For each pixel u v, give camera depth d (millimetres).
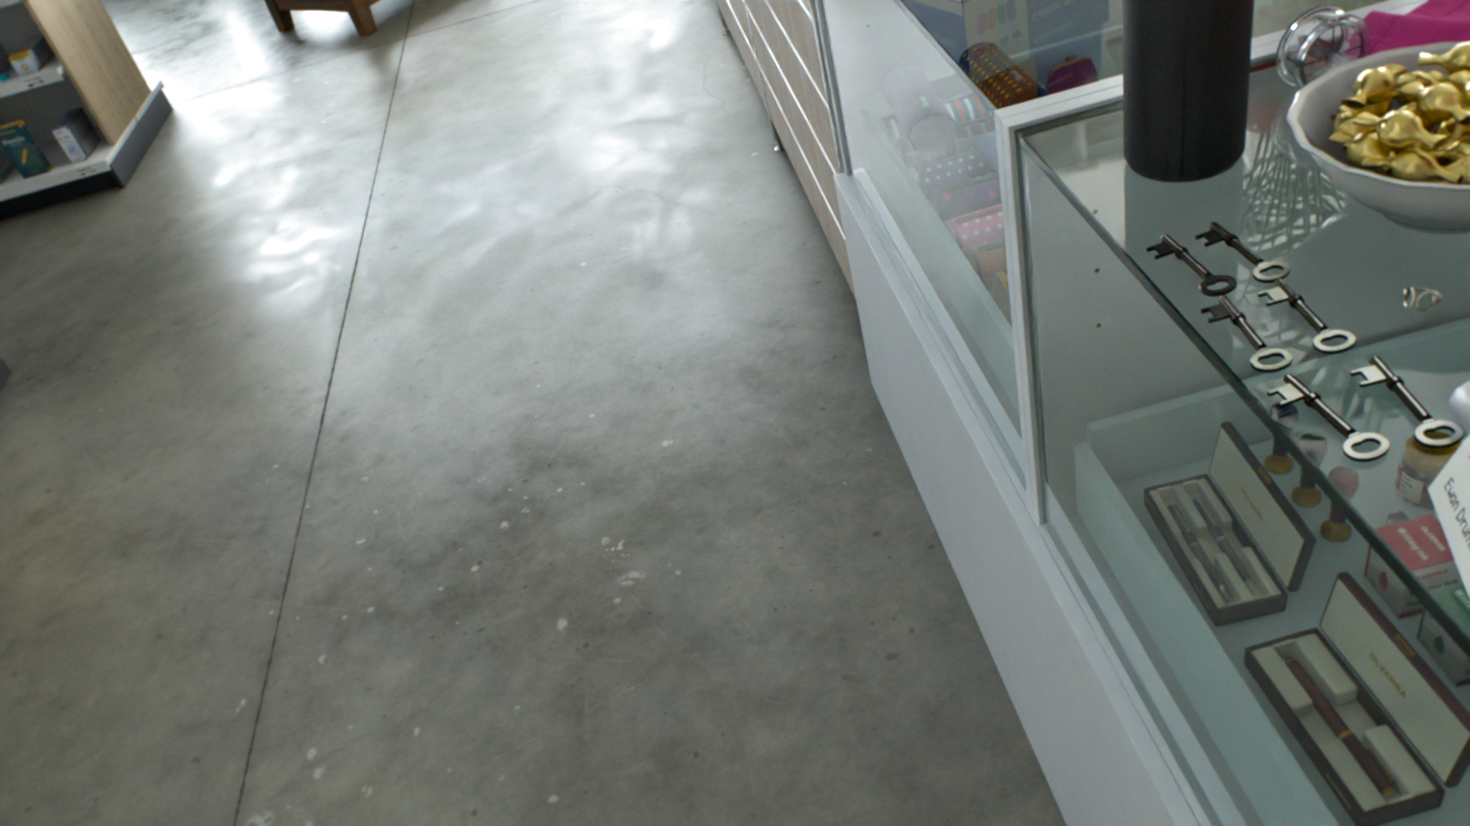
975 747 1628
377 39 4851
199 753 1937
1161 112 836
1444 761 872
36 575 2429
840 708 1728
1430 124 759
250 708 1993
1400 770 897
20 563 2475
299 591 2204
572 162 3457
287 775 1859
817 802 1614
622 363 2567
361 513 2351
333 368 2824
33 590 2391
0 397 3089
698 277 2782
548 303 2842
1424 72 787
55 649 2228
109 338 3220
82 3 4186
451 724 1867
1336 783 905
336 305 3077
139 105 4420
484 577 2122
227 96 4695
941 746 1641
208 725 1983
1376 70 759
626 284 2831
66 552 2470
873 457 2145
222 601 2231
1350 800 889
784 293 2645
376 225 3414
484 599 2076
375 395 2687
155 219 3832
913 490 2055
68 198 4145
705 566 2020
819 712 1731
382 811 1763
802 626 1867
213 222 3703
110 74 4253
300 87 4578
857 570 1936
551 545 2150
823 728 1707
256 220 3639
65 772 1970
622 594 2011
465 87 4163
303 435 2622
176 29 5717
